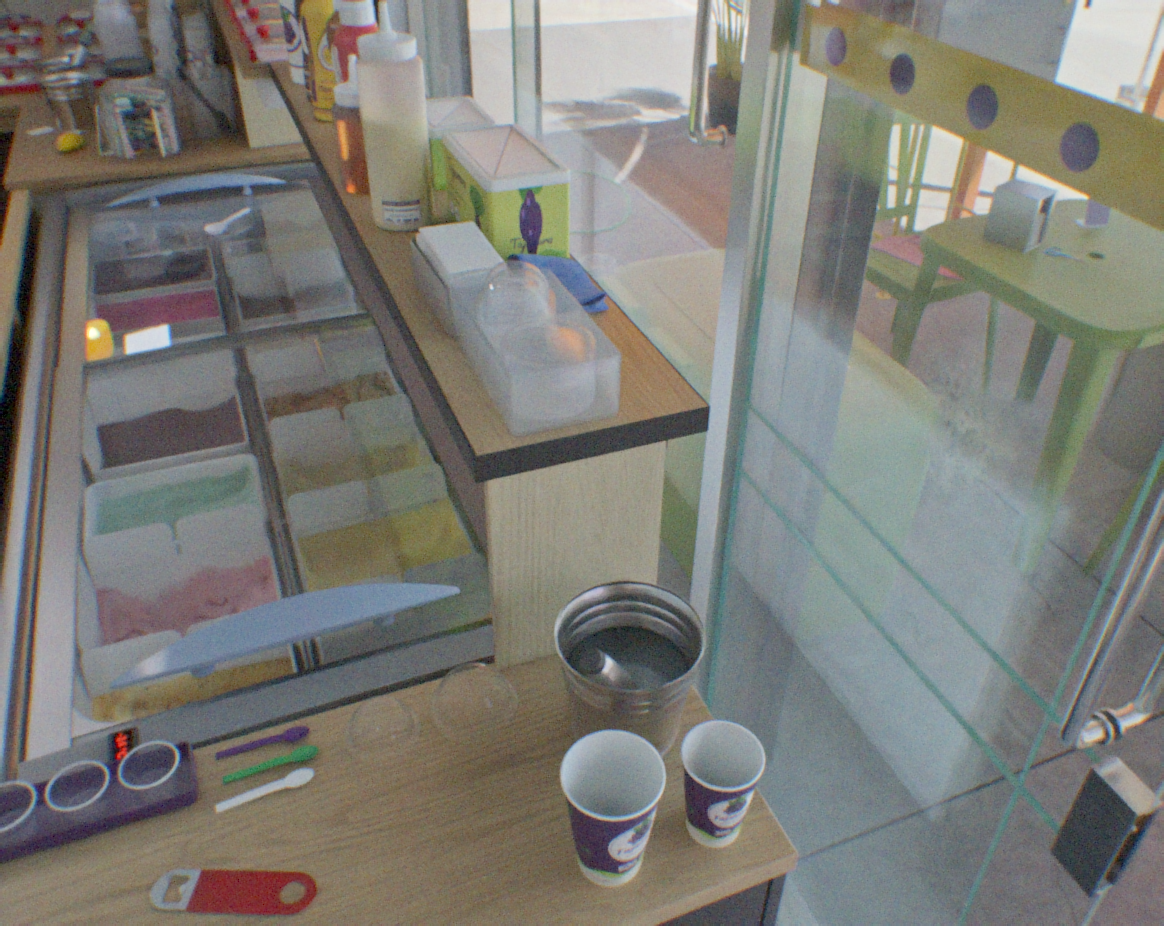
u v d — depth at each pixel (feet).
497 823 3.104
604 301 3.906
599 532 3.431
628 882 2.952
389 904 2.877
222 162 7.827
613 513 3.407
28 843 2.941
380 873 2.956
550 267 3.966
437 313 3.704
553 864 2.994
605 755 2.941
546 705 3.495
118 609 4.858
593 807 3.031
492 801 3.169
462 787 3.209
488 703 3.496
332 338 7.051
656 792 2.858
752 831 3.103
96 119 8.293
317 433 5.684
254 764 3.262
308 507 5.059
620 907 2.887
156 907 2.844
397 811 3.130
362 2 4.757
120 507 5.428
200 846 3.014
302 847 3.020
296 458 5.695
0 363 5.330
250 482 5.487
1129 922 5.996
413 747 3.333
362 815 3.116
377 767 3.264
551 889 2.928
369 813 3.122
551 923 2.842
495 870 2.973
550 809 3.150
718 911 3.111
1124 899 6.118
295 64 6.266
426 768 3.266
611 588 3.360
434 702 3.494
